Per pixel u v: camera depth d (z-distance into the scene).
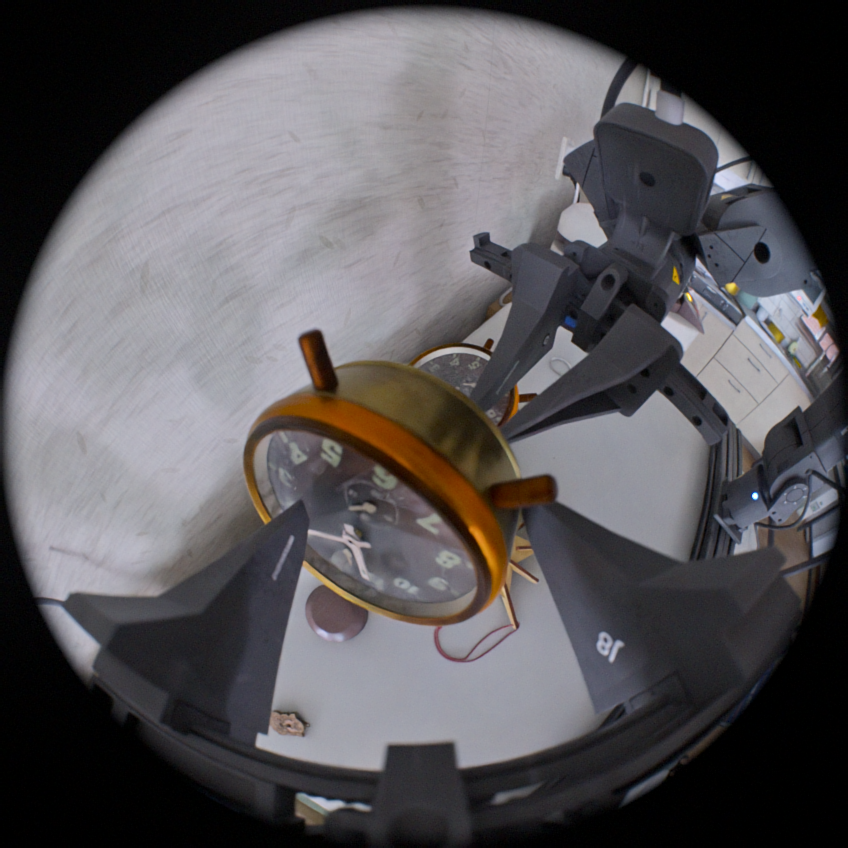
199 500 0.227
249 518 0.315
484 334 0.353
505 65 0.121
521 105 0.197
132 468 0.143
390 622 0.182
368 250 0.238
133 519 0.155
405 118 0.144
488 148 0.237
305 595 0.189
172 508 0.197
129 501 0.147
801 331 0.614
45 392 0.053
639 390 0.102
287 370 0.251
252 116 0.071
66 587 0.072
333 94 0.090
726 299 0.906
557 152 0.348
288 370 0.252
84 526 0.101
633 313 0.079
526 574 0.191
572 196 0.560
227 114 0.058
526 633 0.176
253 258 0.154
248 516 0.312
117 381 0.108
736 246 0.057
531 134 0.261
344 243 0.211
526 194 0.382
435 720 0.136
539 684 0.150
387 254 0.260
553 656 0.163
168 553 0.207
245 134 0.079
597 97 0.257
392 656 0.167
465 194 0.278
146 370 0.127
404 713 0.139
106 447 0.114
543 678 0.152
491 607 0.189
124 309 0.091
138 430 0.139
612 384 0.091
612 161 0.056
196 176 0.078
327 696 0.143
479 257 0.144
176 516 0.205
